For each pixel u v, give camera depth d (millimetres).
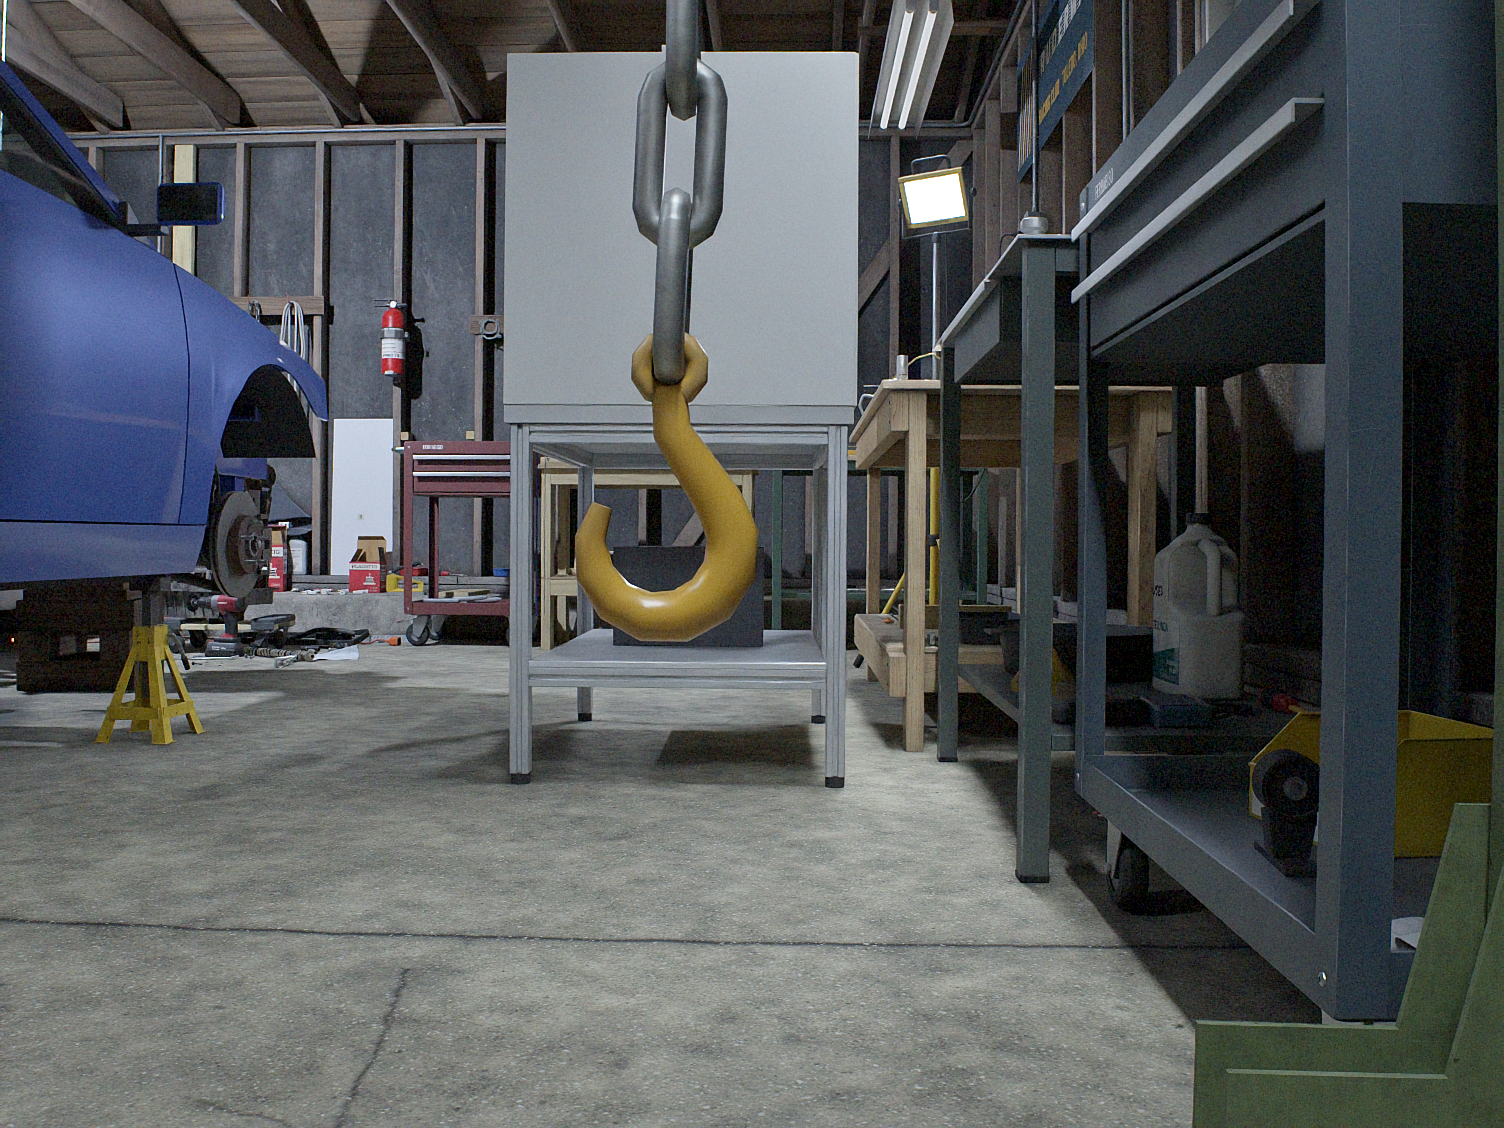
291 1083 1039
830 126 2302
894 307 6127
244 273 6265
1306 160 893
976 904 1586
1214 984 1291
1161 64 3171
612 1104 1012
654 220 389
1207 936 1451
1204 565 2102
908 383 2709
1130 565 2781
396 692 3727
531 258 2316
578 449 2935
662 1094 1031
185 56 5580
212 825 1977
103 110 6004
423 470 5290
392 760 2586
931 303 6211
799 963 1361
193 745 2735
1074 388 2697
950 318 6210
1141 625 2720
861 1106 1011
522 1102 1013
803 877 1713
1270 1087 657
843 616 2331
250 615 5774
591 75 2309
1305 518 2324
